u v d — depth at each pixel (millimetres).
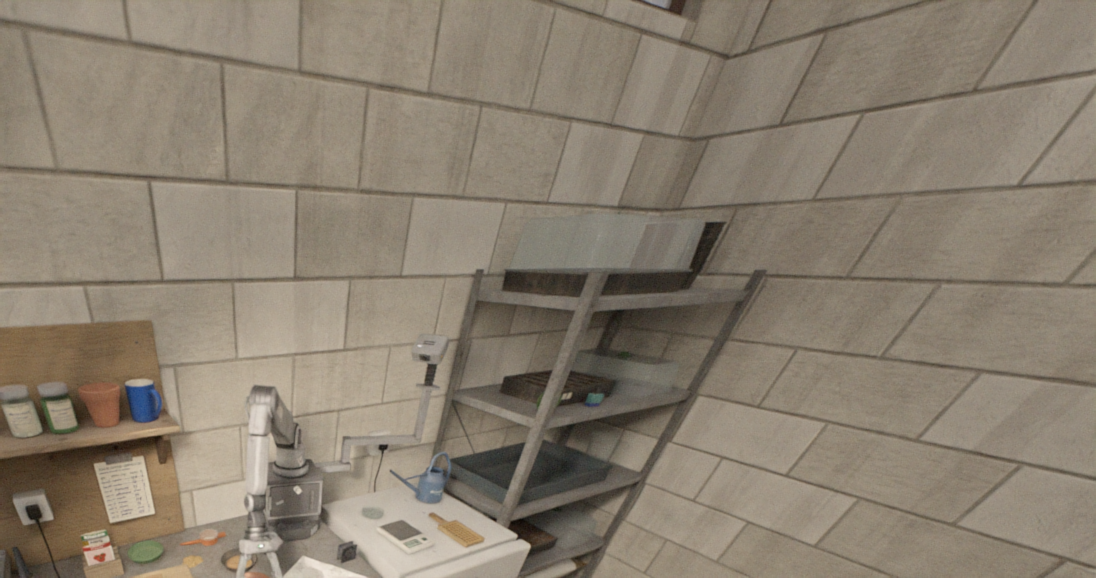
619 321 1870
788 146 1380
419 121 1151
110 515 1354
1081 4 969
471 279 1487
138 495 1358
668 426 1808
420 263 1375
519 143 1299
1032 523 1176
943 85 1132
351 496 1816
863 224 1293
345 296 1328
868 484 1409
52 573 1320
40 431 1076
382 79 1065
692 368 1730
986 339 1168
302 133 1055
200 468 1439
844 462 1442
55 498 1265
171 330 1172
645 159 1523
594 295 1174
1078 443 1094
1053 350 1093
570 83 1267
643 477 1918
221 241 1107
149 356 1163
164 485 1393
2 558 1214
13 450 1002
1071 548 1137
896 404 1322
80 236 983
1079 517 1117
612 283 1282
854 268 1329
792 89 1346
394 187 1215
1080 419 1085
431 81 1114
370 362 1496
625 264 1766
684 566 1928
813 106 1319
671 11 1338
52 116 864
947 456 1266
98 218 980
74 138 894
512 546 1472
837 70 1267
